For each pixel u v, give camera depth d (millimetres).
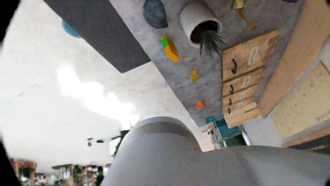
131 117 3189
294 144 1083
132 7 404
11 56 1242
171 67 676
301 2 533
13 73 1409
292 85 882
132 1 390
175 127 125
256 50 710
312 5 507
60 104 2129
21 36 1136
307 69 726
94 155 5004
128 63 1835
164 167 74
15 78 1473
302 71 738
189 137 119
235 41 644
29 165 3817
